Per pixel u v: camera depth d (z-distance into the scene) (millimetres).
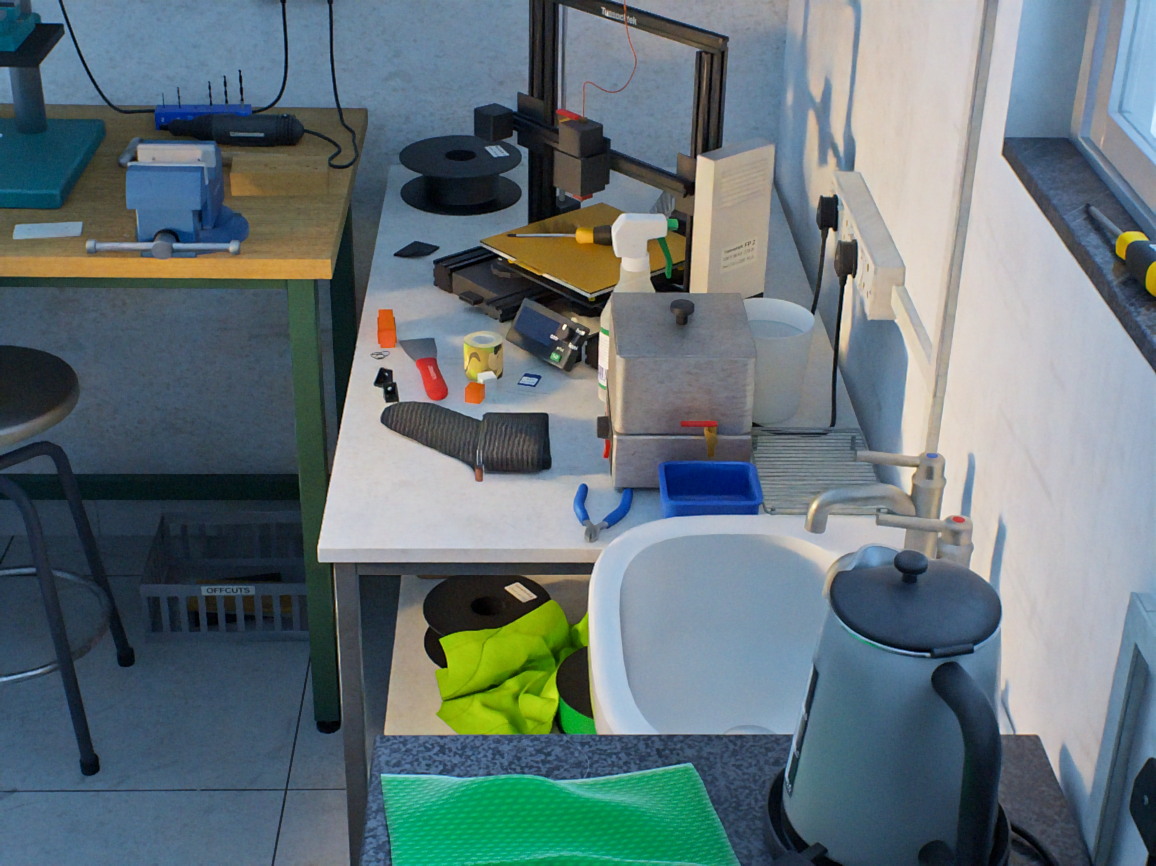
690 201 2347
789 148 2911
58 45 2927
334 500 2039
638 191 2935
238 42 2932
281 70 2957
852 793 1231
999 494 1634
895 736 1202
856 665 1201
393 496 2049
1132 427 1283
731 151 2299
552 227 2550
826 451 2164
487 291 2475
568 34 2941
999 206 1639
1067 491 1433
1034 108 1616
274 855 2603
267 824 2661
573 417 2229
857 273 2113
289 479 3239
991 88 1669
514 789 1339
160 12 2905
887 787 1218
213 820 2667
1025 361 1552
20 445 3281
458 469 2107
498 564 1979
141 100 2975
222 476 3243
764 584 1887
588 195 2432
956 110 1802
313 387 2553
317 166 2621
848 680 1209
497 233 2761
